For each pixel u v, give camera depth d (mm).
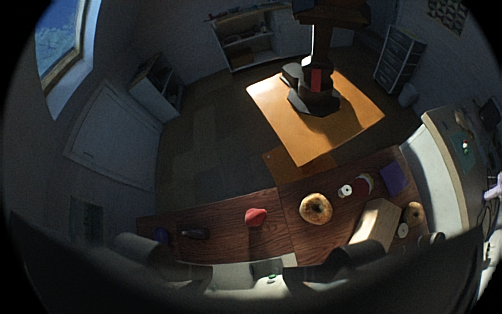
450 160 184
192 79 2115
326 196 402
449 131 203
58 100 289
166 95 2064
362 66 1563
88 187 621
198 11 1148
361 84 1429
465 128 156
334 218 371
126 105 1192
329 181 417
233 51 1851
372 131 1174
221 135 1525
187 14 1136
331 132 435
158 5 846
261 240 393
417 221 256
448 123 211
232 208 450
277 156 1281
